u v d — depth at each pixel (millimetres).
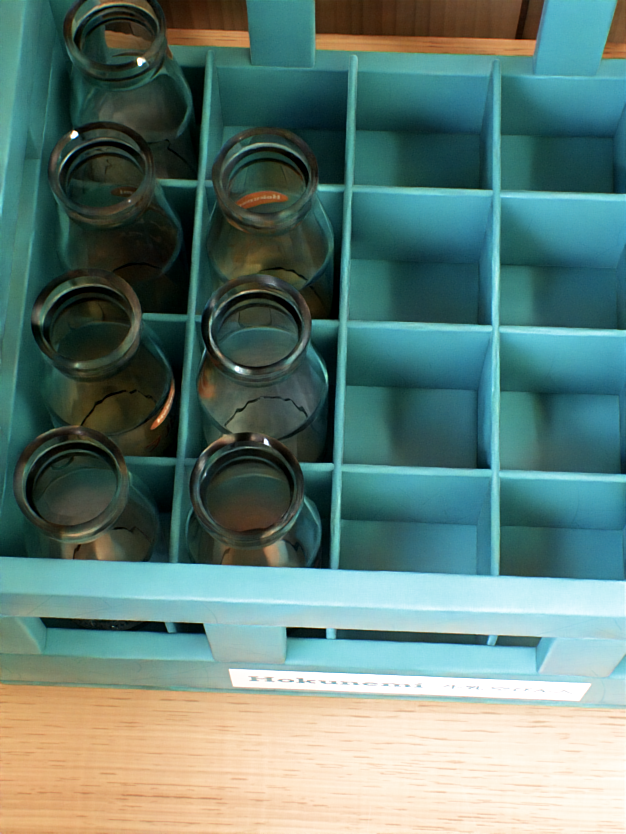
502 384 772
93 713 739
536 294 800
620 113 806
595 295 799
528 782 727
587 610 586
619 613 585
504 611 586
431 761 731
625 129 789
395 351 741
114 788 728
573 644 625
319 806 724
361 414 778
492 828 720
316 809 724
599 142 829
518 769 729
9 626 637
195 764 731
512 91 792
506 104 803
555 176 822
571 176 822
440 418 777
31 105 705
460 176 823
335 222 770
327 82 791
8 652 680
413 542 756
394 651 682
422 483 705
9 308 706
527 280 802
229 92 803
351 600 588
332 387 783
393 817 722
